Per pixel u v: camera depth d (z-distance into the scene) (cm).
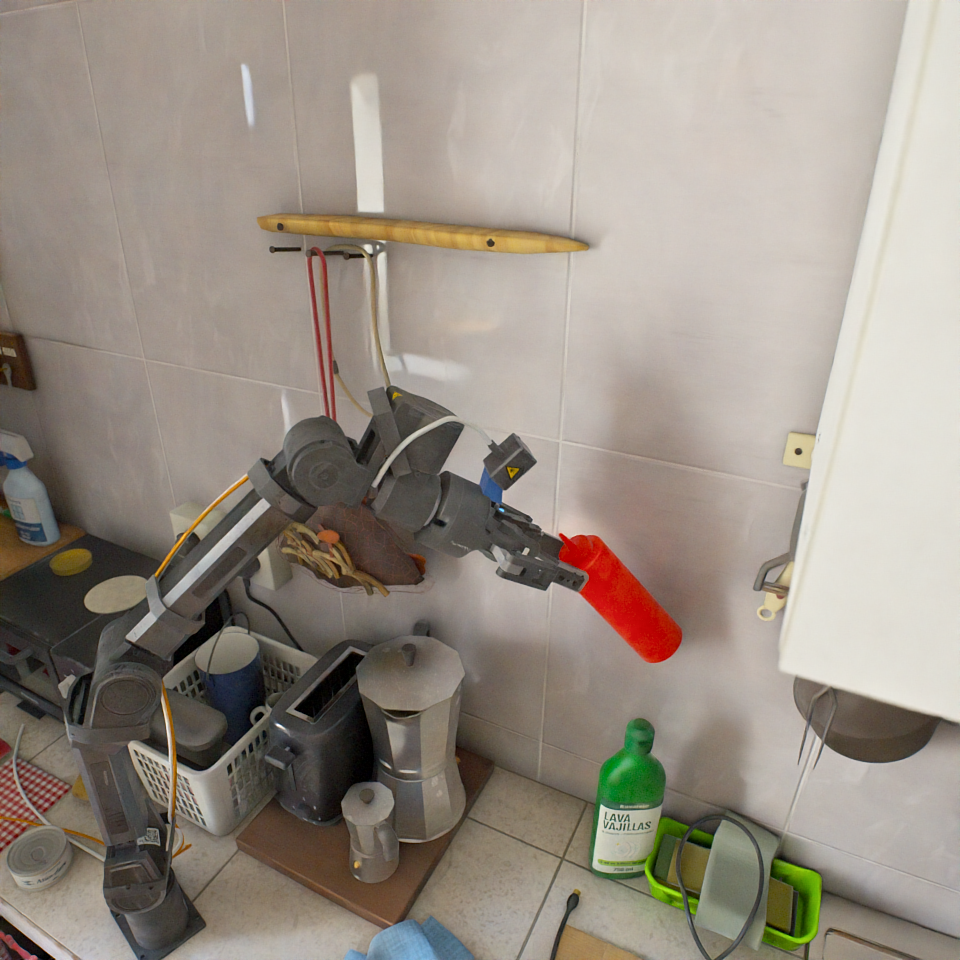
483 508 66.3
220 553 61.3
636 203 63.9
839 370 42.5
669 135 60.3
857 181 55.3
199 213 87.8
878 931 81.5
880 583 31.8
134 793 71.1
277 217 77.8
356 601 104.5
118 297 101.2
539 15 60.9
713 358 66.5
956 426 27.7
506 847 93.0
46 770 103.0
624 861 86.7
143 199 91.2
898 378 28.0
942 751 71.9
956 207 24.8
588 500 79.2
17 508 123.8
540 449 79.3
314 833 92.3
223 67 77.5
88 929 82.0
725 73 56.4
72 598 108.4
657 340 68.2
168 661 65.3
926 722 64.7
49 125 93.6
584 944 81.1
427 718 81.9
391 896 84.6
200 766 91.9
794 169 57.0
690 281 64.6
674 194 62.1
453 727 88.1
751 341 64.3
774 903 82.9
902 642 32.4
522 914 84.8
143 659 63.5
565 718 94.9
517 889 87.7
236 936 81.9
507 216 69.9
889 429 29.0
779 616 74.3
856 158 54.7
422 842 91.3
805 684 71.3
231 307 91.8
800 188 57.4
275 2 71.5
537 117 64.6
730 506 71.8
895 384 28.2
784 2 52.5
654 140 61.0
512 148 66.9
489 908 85.5
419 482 64.3
